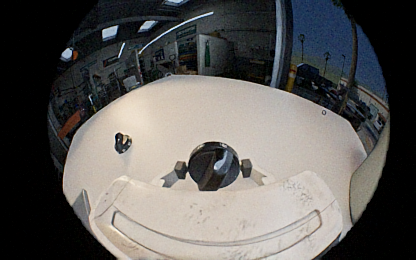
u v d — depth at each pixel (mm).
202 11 3212
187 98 419
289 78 1453
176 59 3179
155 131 247
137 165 155
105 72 4017
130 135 227
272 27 2496
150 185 56
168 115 312
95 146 158
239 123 276
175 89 539
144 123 276
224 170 84
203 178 97
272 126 263
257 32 3012
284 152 188
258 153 193
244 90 500
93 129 228
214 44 2915
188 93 470
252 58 3955
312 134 224
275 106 364
